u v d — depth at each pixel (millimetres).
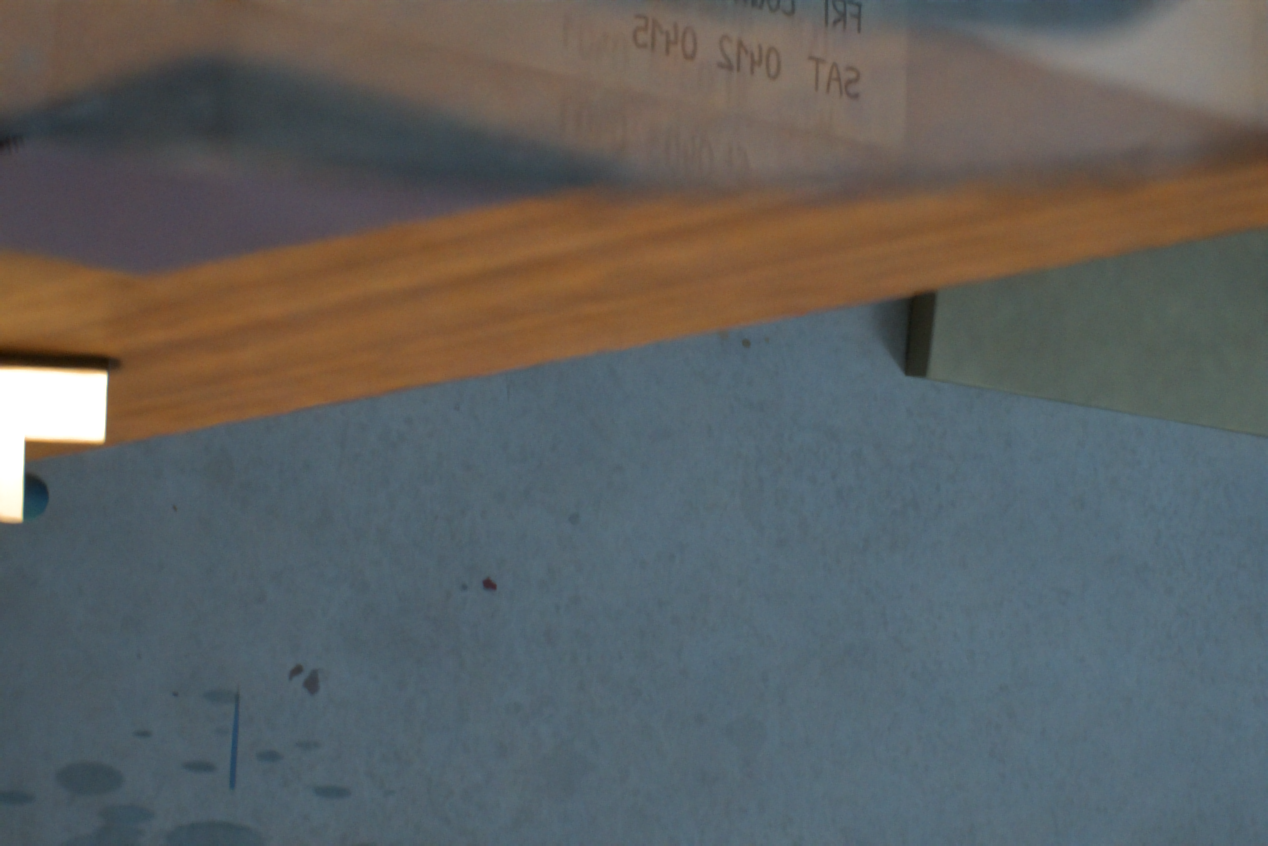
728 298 583
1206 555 1919
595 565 1627
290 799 1496
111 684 1444
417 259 555
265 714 1493
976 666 1786
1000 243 531
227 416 733
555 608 1607
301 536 1518
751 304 588
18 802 1408
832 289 572
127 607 1455
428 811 1543
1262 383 1937
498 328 617
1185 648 1896
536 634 1598
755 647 1687
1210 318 1907
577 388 1634
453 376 672
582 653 1614
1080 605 1845
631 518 1645
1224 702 1912
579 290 579
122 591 1454
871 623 1741
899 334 1782
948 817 1758
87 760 1432
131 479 1465
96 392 660
